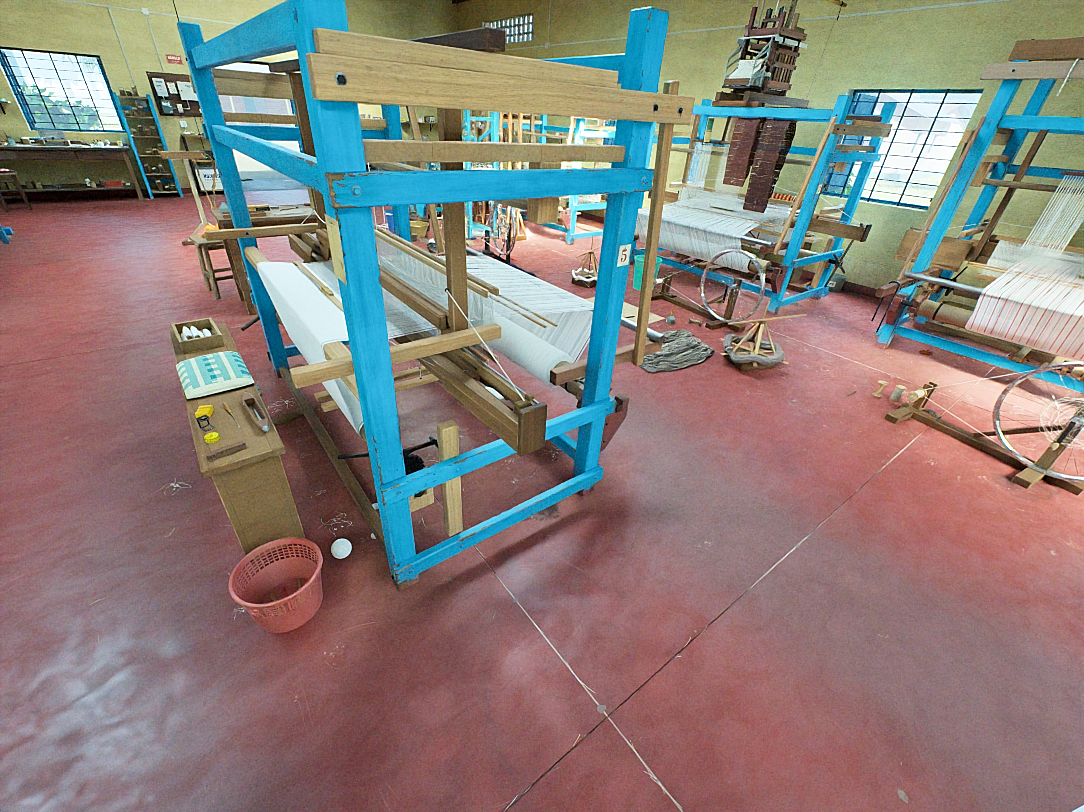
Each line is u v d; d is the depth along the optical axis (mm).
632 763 1345
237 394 1891
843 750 1402
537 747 1366
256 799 1230
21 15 6652
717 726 1440
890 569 2001
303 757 1314
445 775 1296
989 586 1953
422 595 1772
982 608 1858
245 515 1758
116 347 3339
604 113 1314
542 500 2021
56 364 3090
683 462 2558
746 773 1339
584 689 1512
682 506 2262
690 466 2531
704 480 2438
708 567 1958
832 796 1303
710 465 2548
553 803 1256
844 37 4919
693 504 2278
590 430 2070
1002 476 2607
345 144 996
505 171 1214
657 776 1321
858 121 3889
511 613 1728
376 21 9166
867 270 5355
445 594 1781
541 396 3078
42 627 1588
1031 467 2593
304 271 2322
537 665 1570
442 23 9867
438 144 1134
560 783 1295
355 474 2331
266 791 1245
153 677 1472
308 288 2138
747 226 4529
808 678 1582
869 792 1316
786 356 3840
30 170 7356
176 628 1611
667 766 1343
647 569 1932
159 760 1290
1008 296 3082
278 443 1636
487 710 1443
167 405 2755
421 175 1087
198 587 1749
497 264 3083
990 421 3118
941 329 4474
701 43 6102
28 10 6668
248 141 1703
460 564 1902
